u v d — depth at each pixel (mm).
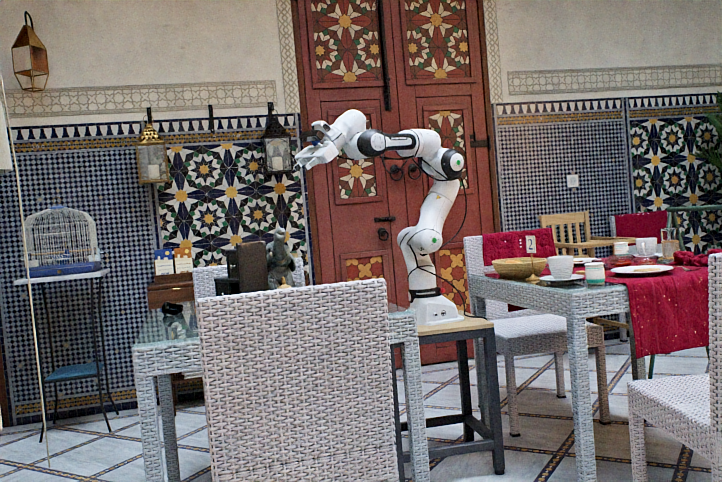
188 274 3914
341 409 1682
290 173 4204
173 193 4039
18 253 3844
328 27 4246
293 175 4209
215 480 1620
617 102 4744
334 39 4257
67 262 3907
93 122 3925
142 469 2977
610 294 2105
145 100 3988
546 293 2226
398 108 4379
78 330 3931
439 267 4452
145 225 4006
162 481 1796
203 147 4074
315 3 4222
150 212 4010
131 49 3965
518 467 2637
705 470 2462
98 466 3063
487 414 2832
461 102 4474
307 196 4234
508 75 4540
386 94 4336
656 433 2875
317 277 4261
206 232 4091
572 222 4554
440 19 4422
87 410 3954
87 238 3930
